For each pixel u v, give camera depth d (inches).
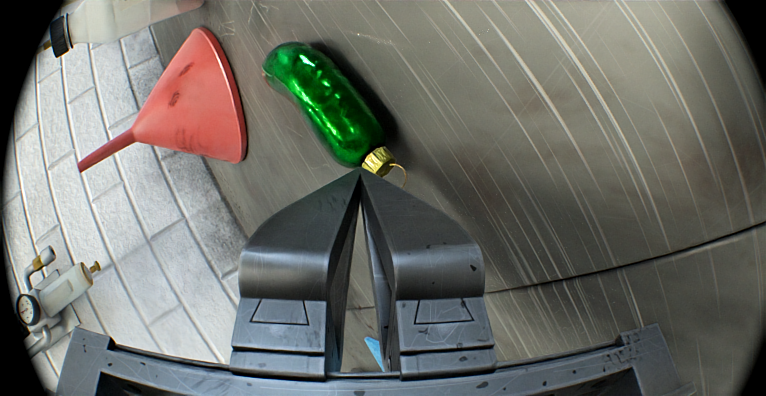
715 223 2.96
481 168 5.59
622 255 4.30
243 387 2.26
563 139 4.28
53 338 12.59
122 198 17.84
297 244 2.99
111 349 2.27
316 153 9.32
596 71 3.46
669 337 4.04
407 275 2.87
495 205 5.75
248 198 16.74
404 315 2.83
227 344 18.99
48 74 15.34
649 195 3.63
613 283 4.60
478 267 2.94
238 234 21.24
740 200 2.55
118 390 2.20
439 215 3.70
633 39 2.89
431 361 2.55
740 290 2.81
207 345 18.36
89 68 17.64
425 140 6.20
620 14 2.84
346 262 4.55
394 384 2.42
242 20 8.93
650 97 3.08
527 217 5.36
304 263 2.82
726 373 3.17
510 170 5.19
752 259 2.57
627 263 4.30
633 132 3.46
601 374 2.43
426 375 2.48
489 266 6.56
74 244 15.30
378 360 13.64
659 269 3.88
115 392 2.14
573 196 4.56
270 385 2.31
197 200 20.45
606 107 3.59
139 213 18.27
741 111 2.17
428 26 4.88
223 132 12.20
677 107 2.86
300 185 11.09
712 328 3.33
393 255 2.93
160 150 19.86
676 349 3.98
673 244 3.58
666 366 2.39
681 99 2.77
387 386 2.40
